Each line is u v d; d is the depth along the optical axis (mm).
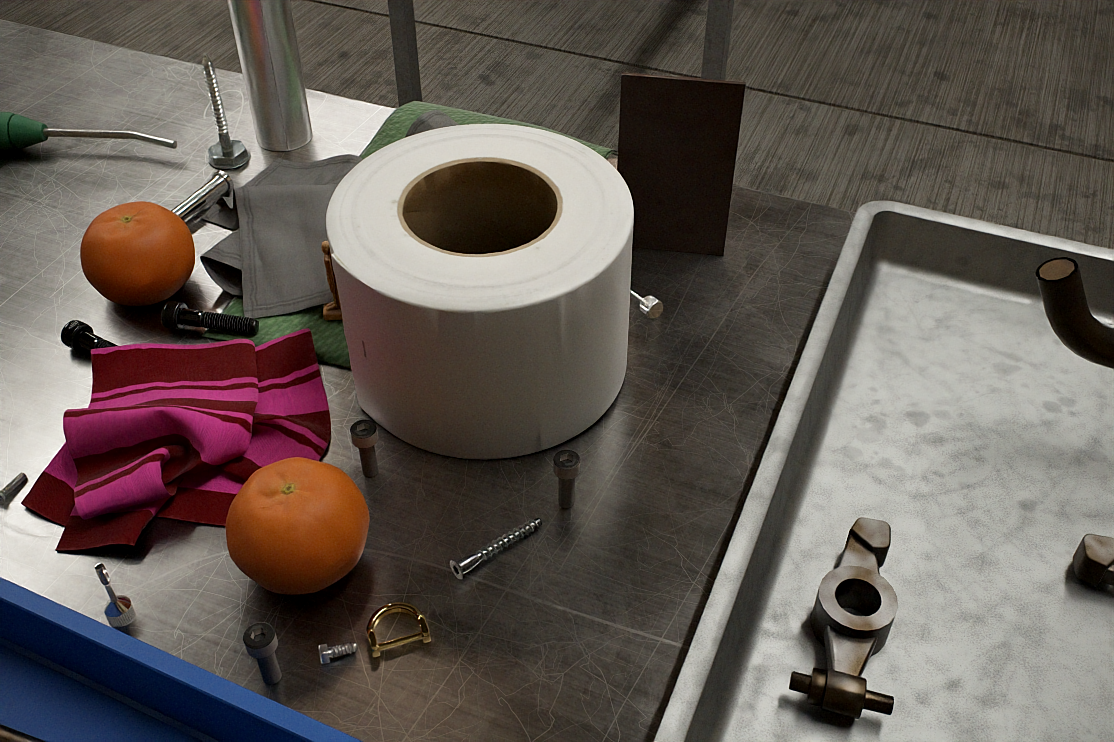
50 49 901
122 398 594
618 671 483
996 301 664
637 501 554
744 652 483
